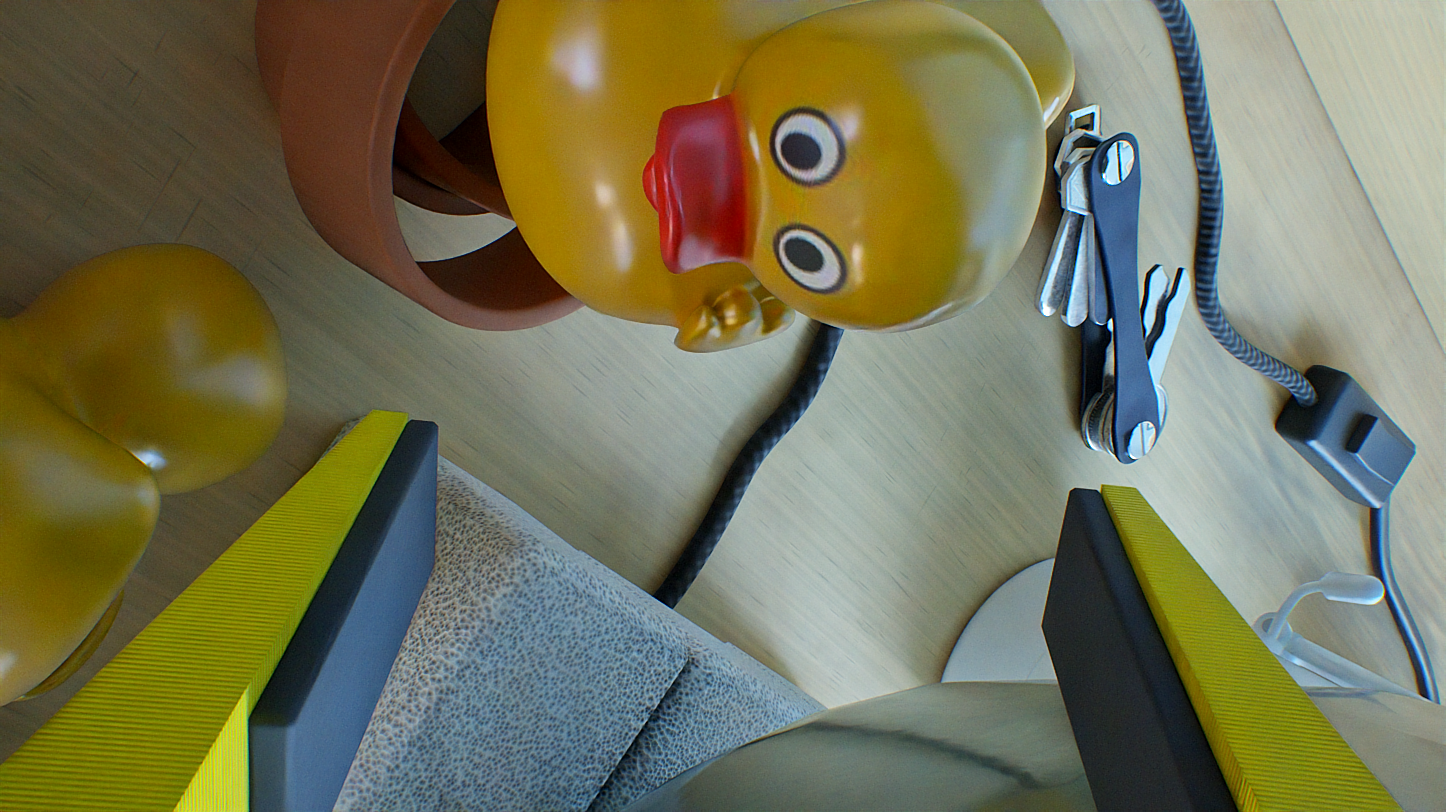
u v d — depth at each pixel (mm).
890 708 207
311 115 243
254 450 253
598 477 354
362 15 232
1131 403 439
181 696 68
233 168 283
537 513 348
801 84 178
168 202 279
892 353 398
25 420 202
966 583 445
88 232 273
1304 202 481
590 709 274
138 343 235
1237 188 460
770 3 199
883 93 173
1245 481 513
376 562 84
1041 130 187
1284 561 543
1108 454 465
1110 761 84
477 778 264
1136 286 423
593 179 203
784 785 184
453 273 288
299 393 305
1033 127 185
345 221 247
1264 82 451
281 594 76
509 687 262
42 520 200
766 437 374
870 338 391
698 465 371
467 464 332
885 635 432
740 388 371
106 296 238
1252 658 81
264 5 273
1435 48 413
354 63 230
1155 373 443
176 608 74
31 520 199
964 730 186
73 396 234
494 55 209
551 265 218
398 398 318
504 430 335
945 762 176
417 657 259
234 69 278
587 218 207
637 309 217
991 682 220
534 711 267
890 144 173
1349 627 583
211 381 240
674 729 289
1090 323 435
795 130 179
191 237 283
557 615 263
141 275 241
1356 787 71
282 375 255
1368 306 521
